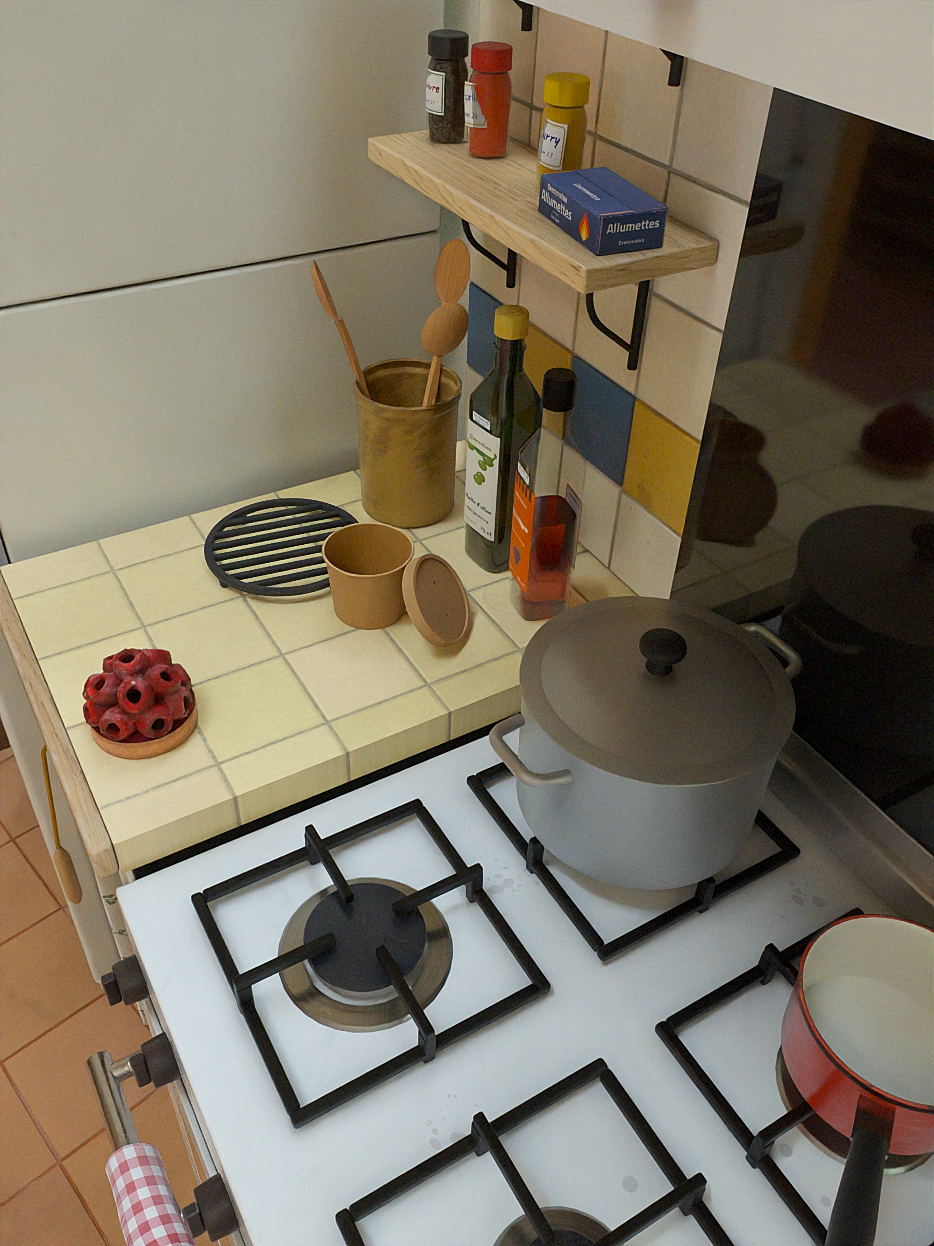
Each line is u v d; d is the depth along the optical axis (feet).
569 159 2.991
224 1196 2.430
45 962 5.842
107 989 2.855
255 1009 2.593
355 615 3.533
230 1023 2.618
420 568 3.434
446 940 2.805
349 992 2.641
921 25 0.594
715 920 2.890
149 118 3.274
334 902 2.802
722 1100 2.451
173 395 3.848
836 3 0.636
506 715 3.451
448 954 2.773
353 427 4.344
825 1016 2.515
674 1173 2.324
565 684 2.703
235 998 2.629
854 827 2.974
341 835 3.005
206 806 2.967
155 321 3.654
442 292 3.851
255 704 3.284
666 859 2.694
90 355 3.606
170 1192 2.896
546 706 2.671
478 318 4.122
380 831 3.090
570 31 3.136
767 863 2.975
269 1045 2.520
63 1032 5.535
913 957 2.502
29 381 3.550
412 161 3.299
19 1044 5.478
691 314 3.075
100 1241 4.784
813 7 0.651
